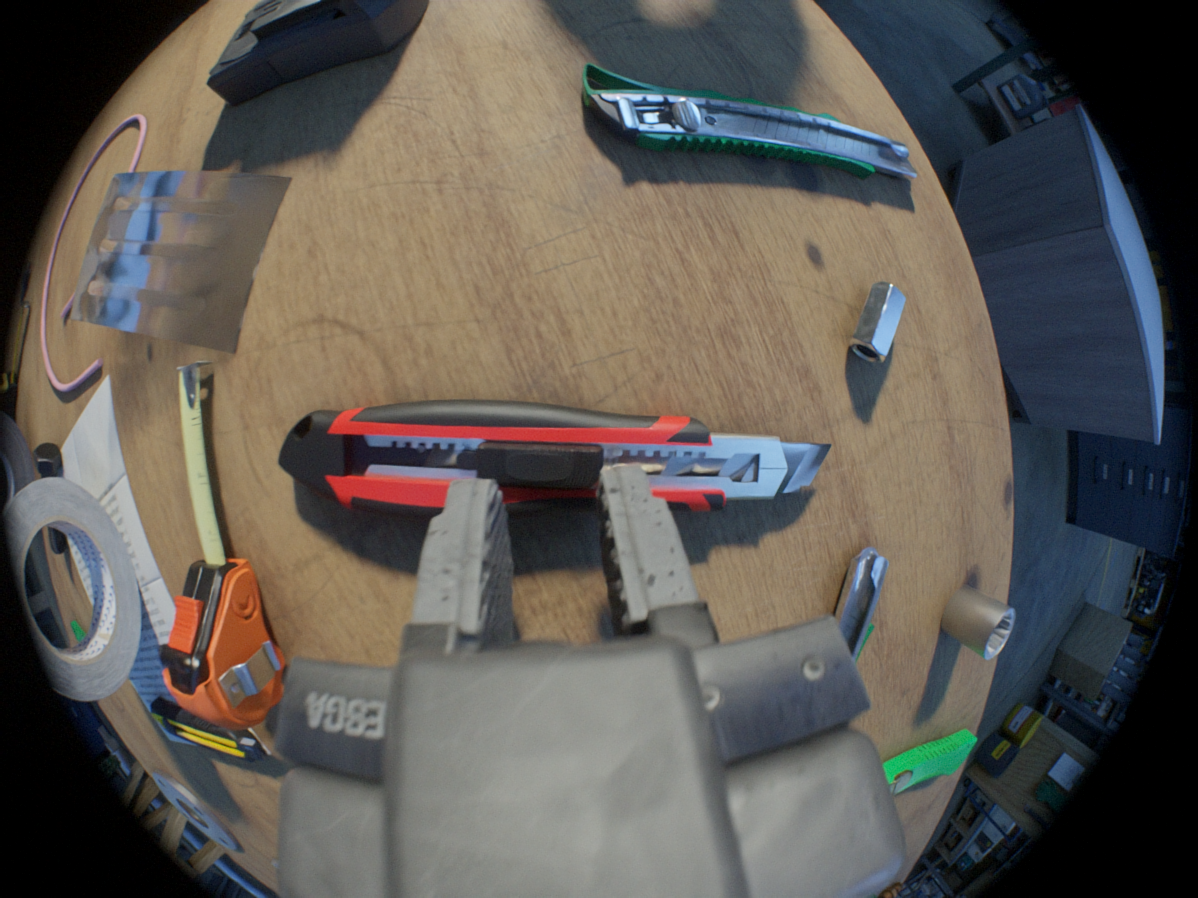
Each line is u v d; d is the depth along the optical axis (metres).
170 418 0.131
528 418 0.130
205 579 0.115
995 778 1.115
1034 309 0.648
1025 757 1.046
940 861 1.435
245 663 0.111
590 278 0.143
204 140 0.114
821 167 0.144
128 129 0.093
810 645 0.058
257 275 0.130
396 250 0.136
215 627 0.106
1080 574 1.318
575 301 0.143
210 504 0.127
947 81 0.917
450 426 0.128
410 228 0.135
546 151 0.136
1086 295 0.435
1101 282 0.362
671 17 0.131
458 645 0.067
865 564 0.154
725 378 0.150
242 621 0.123
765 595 0.161
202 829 0.148
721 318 0.148
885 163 0.135
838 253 0.149
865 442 0.158
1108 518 0.857
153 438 0.130
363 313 0.137
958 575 0.173
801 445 0.144
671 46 0.133
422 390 0.142
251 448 0.138
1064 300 0.521
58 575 0.120
